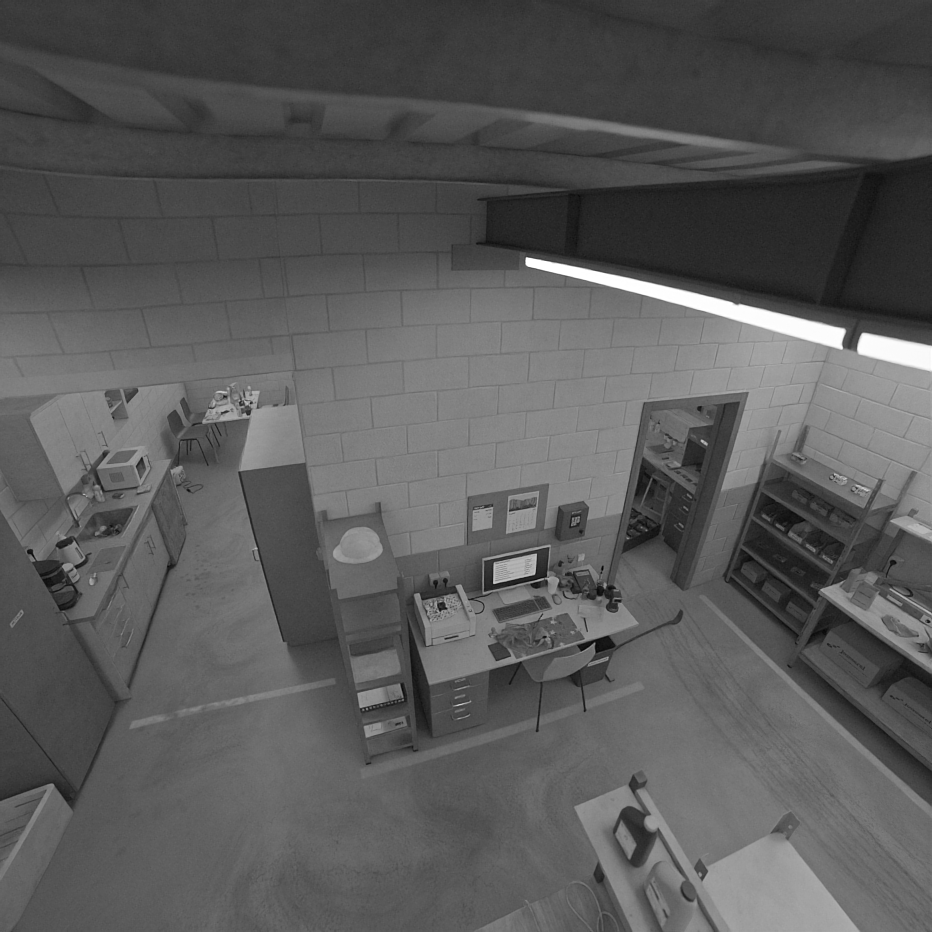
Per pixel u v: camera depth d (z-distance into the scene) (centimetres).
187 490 616.1
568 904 177.4
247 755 307.9
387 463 295.0
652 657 394.9
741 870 141.4
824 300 83.2
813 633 414.6
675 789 293.9
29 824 245.6
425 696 322.4
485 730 334.1
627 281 141.3
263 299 229.9
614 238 147.7
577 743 324.7
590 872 253.1
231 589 456.3
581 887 182.2
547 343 293.9
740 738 325.2
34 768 260.4
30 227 186.3
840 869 259.2
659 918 117.8
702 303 114.2
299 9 42.8
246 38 42.5
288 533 346.2
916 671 350.9
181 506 537.2
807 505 397.5
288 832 267.2
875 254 77.3
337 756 311.4
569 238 167.2
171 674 362.7
